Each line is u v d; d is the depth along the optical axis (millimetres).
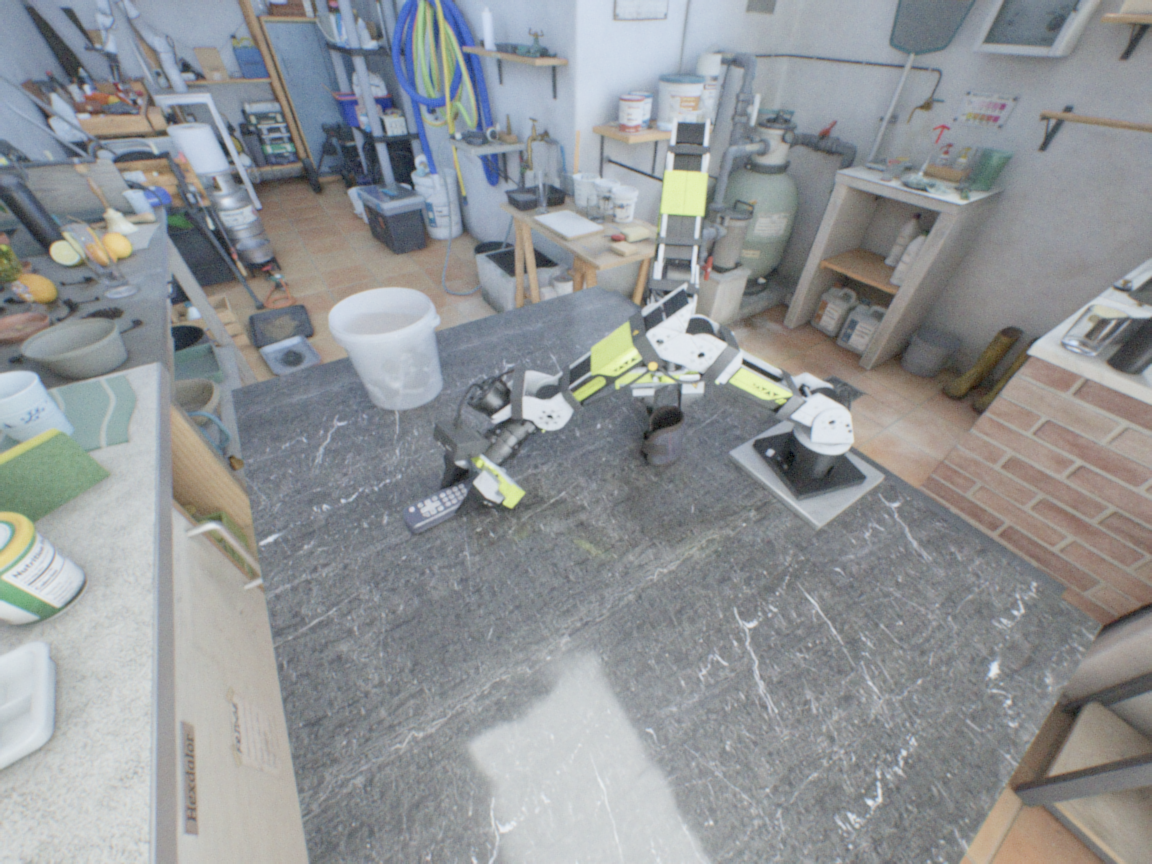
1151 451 1034
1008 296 2202
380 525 716
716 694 551
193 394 1660
